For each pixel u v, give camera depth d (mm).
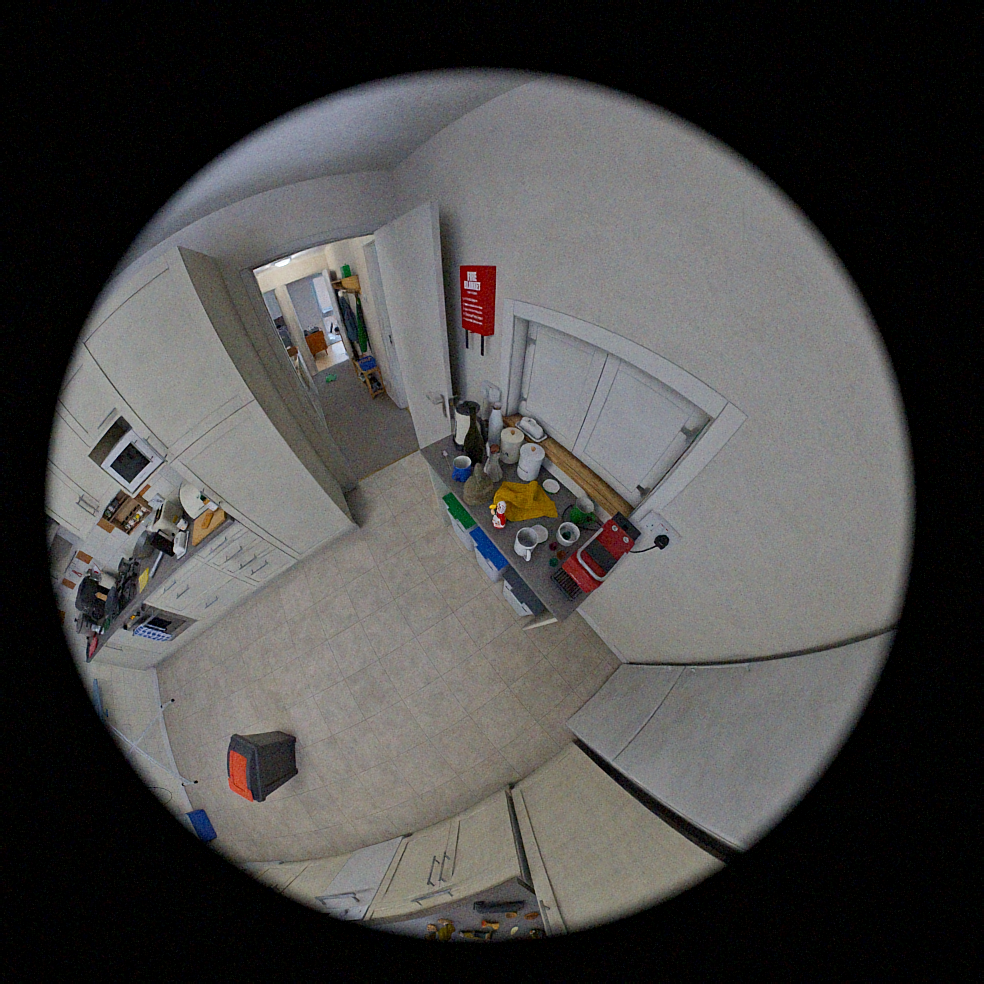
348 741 1000
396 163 428
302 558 1595
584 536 909
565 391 847
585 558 626
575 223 343
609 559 613
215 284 395
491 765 976
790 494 273
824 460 176
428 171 424
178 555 758
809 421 185
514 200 384
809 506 231
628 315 432
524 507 972
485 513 971
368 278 1518
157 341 259
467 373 1227
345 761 907
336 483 1888
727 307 230
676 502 598
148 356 257
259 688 1085
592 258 391
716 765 228
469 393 1331
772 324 170
